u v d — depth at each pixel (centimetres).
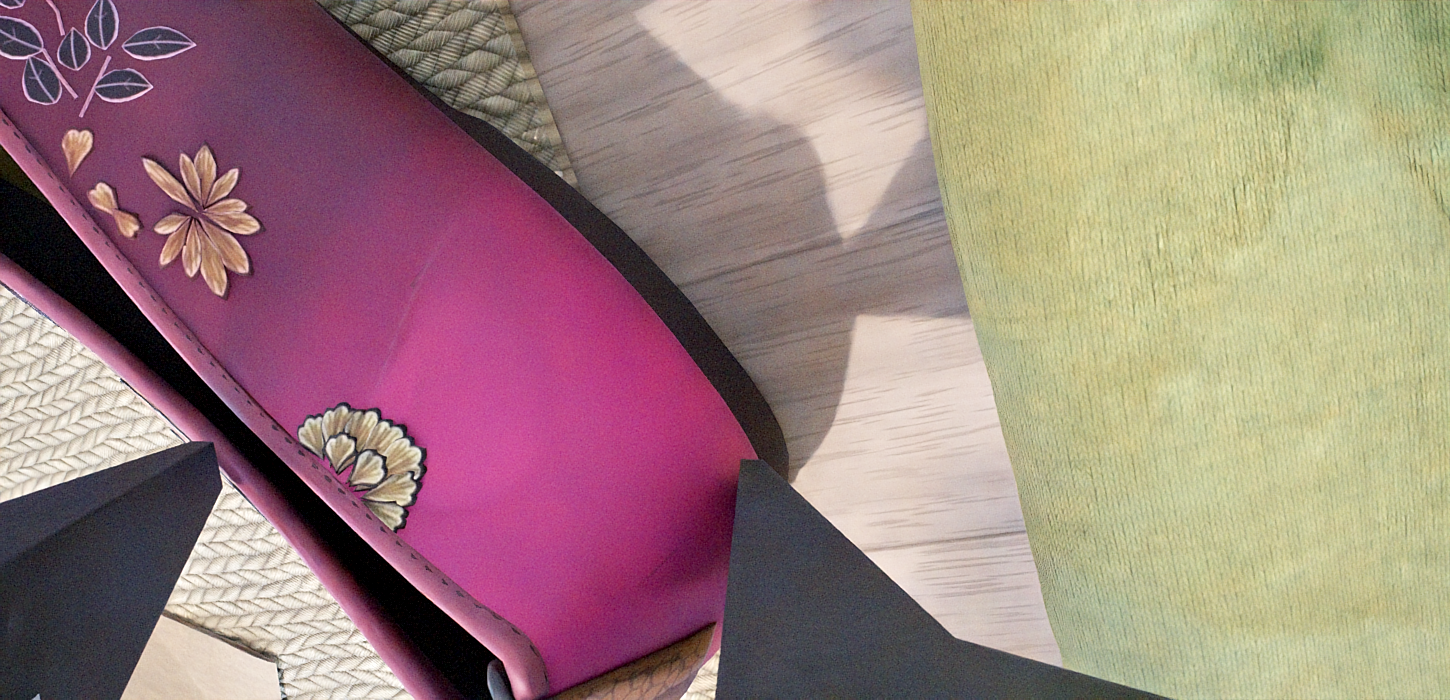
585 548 11.1
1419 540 9.2
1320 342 8.8
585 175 15.1
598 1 14.2
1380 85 8.5
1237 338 8.8
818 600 8.8
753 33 13.3
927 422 13.9
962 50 9.0
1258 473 8.9
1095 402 9.1
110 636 10.7
